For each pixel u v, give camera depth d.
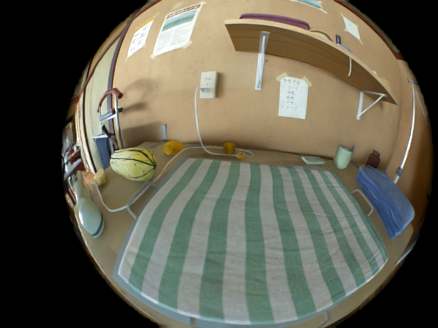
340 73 0.247
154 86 0.330
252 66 0.312
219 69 0.319
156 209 0.145
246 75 0.330
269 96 0.362
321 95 0.338
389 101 0.164
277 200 0.205
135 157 0.164
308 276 0.080
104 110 0.338
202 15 0.174
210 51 0.281
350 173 0.332
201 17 0.181
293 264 0.100
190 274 0.078
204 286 0.068
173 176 0.228
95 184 0.117
